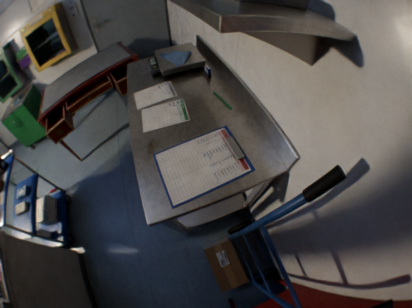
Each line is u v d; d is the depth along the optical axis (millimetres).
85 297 767
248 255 1164
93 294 893
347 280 356
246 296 988
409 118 151
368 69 207
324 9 228
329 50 279
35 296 331
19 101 1077
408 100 143
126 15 1384
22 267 368
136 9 1377
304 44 284
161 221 510
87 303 741
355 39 203
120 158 1599
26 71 1096
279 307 566
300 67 391
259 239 1218
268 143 660
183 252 1177
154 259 1135
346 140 327
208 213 1130
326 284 476
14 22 493
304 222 592
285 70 453
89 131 1792
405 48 106
